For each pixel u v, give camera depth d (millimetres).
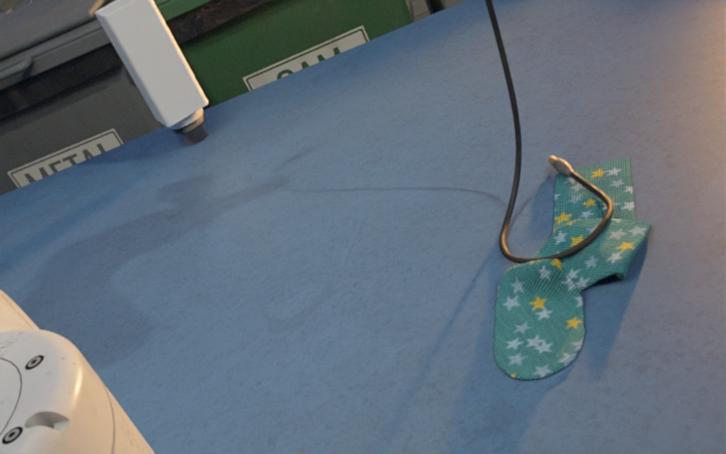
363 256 951
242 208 1173
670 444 596
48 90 1814
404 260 912
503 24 1337
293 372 831
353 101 1325
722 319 669
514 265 830
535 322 747
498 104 1121
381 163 1117
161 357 947
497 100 1132
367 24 1780
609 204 823
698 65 999
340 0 1750
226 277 1035
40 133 1888
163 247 1172
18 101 1825
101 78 1826
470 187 980
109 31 1344
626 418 629
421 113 1193
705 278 713
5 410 361
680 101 951
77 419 354
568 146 968
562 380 684
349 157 1170
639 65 1056
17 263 1332
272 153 1286
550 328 733
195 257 1110
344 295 904
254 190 1205
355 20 1774
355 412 750
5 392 374
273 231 1083
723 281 702
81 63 1787
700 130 890
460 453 664
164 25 1351
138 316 1043
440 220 948
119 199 1381
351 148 1190
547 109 1058
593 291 755
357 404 757
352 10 1763
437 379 742
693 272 724
